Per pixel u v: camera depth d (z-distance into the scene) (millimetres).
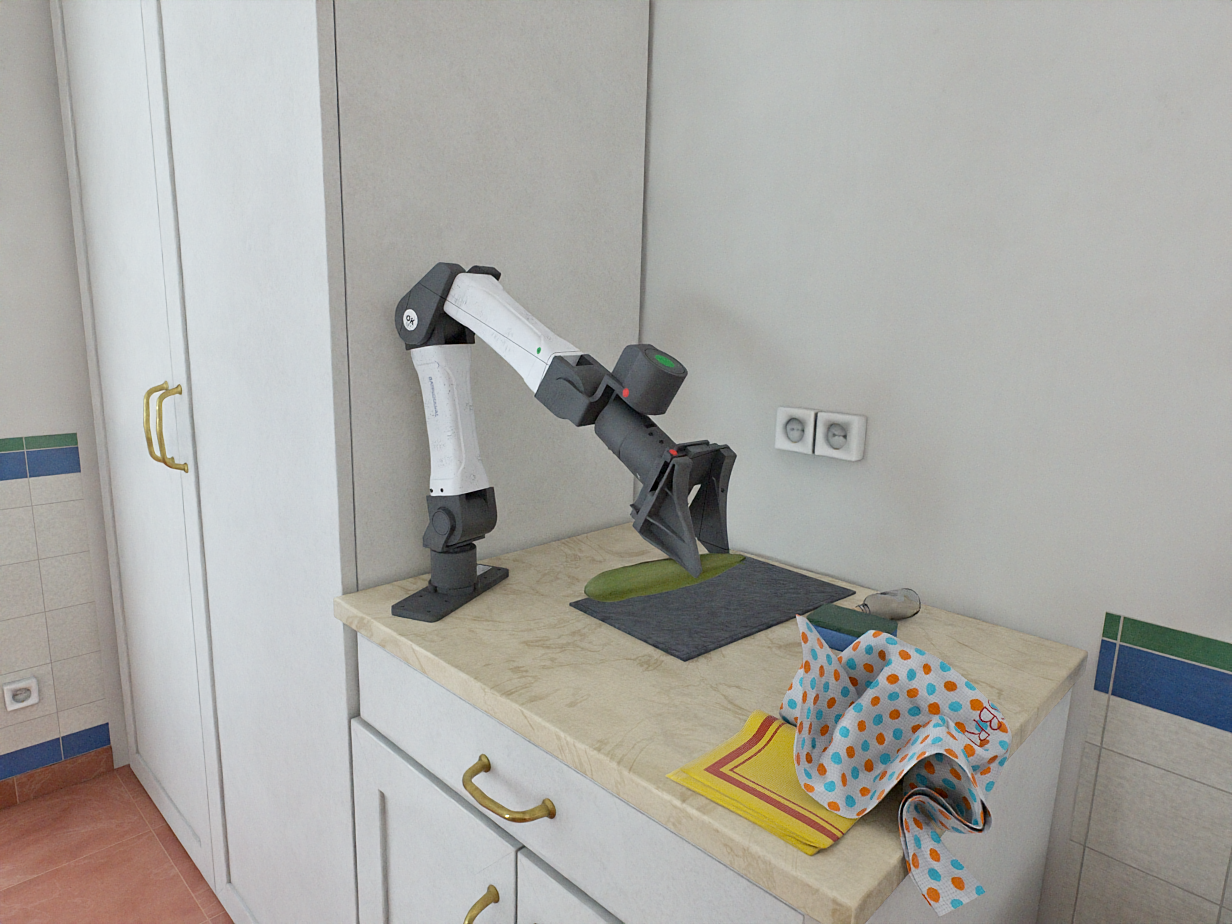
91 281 1835
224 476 1358
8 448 1871
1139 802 942
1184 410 866
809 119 1139
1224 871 890
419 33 1017
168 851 1837
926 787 612
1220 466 849
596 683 829
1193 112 829
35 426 1903
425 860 1007
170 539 1635
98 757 2108
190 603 1563
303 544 1155
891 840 593
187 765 1755
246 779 1473
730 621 995
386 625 962
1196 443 861
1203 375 850
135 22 1374
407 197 1041
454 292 945
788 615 1020
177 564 1594
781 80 1163
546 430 1283
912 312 1066
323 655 1133
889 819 618
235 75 1124
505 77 1121
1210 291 837
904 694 657
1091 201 904
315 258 999
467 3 1060
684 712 774
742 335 1267
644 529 812
